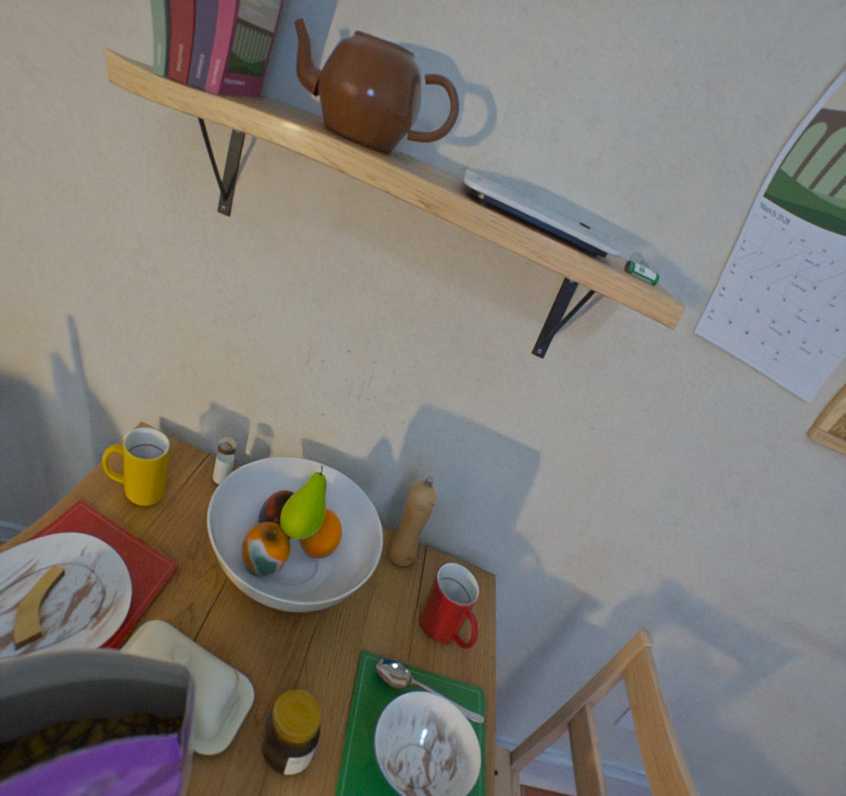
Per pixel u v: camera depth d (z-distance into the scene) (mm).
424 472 969
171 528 778
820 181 666
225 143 756
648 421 868
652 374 832
